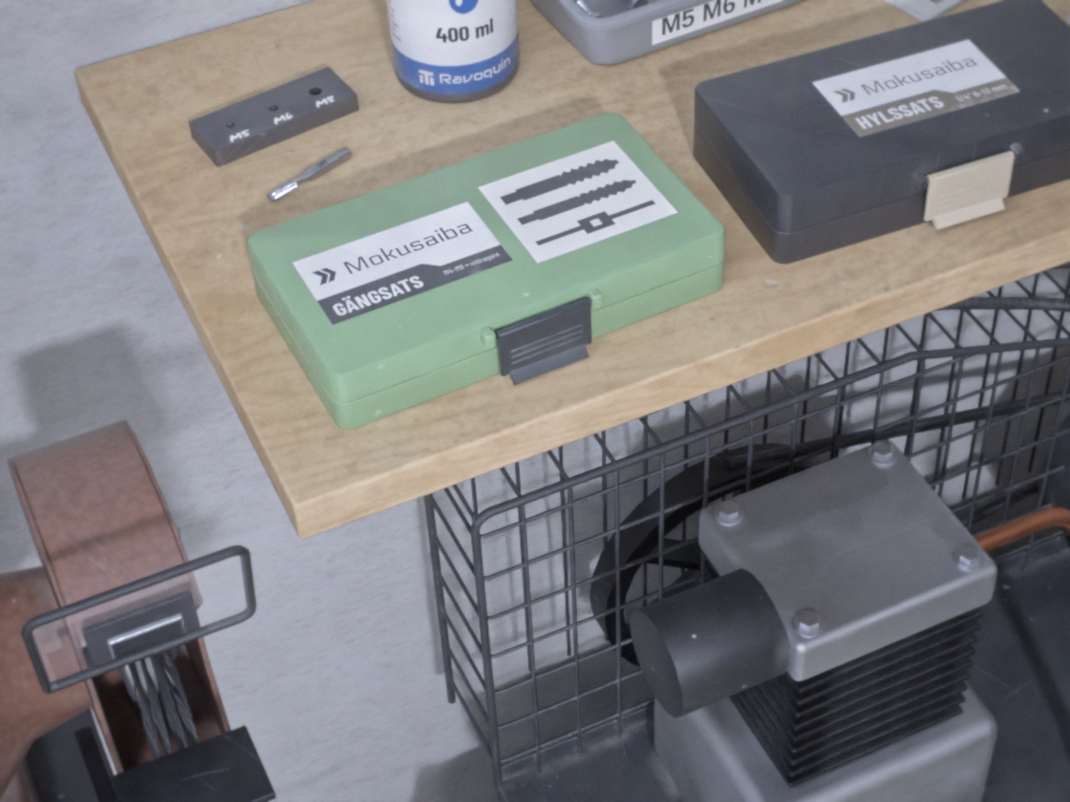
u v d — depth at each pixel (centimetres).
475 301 82.0
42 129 103.1
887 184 86.8
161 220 92.0
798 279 87.3
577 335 83.2
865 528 116.5
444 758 157.9
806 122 88.6
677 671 109.2
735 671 110.5
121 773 84.8
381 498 80.5
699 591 112.3
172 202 92.9
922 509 117.4
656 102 97.1
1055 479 142.5
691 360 83.8
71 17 99.6
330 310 81.9
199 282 88.7
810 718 116.5
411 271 83.4
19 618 85.8
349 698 147.2
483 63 96.1
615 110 96.8
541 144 89.5
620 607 128.7
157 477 123.5
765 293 86.7
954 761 124.8
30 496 84.0
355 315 81.6
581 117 96.5
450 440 80.9
